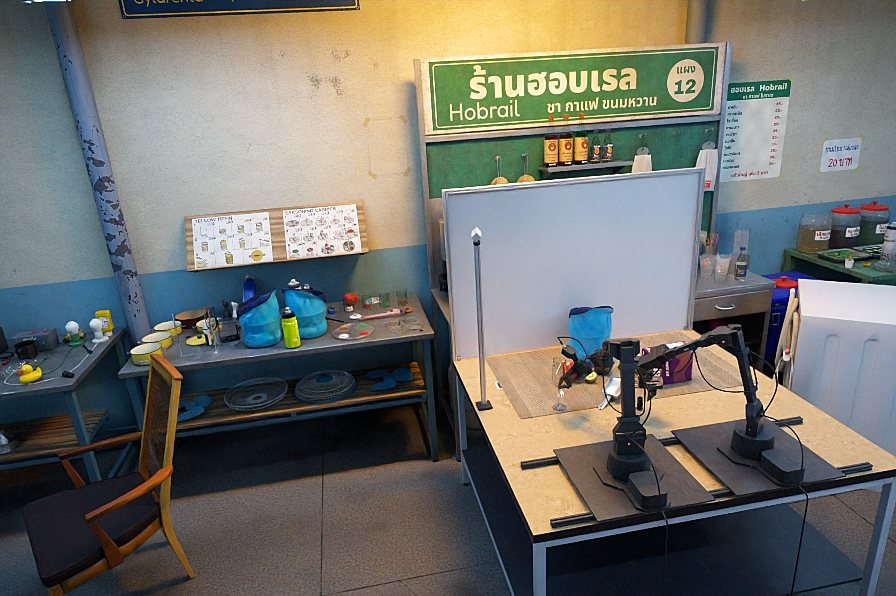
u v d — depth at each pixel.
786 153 3.894
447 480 3.138
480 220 2.682
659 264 2.921
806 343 2.787
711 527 2.374
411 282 3.674
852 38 3.728
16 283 3.236
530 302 2.858
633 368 1.831
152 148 3.156
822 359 2.777
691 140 3.589
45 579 2.074
